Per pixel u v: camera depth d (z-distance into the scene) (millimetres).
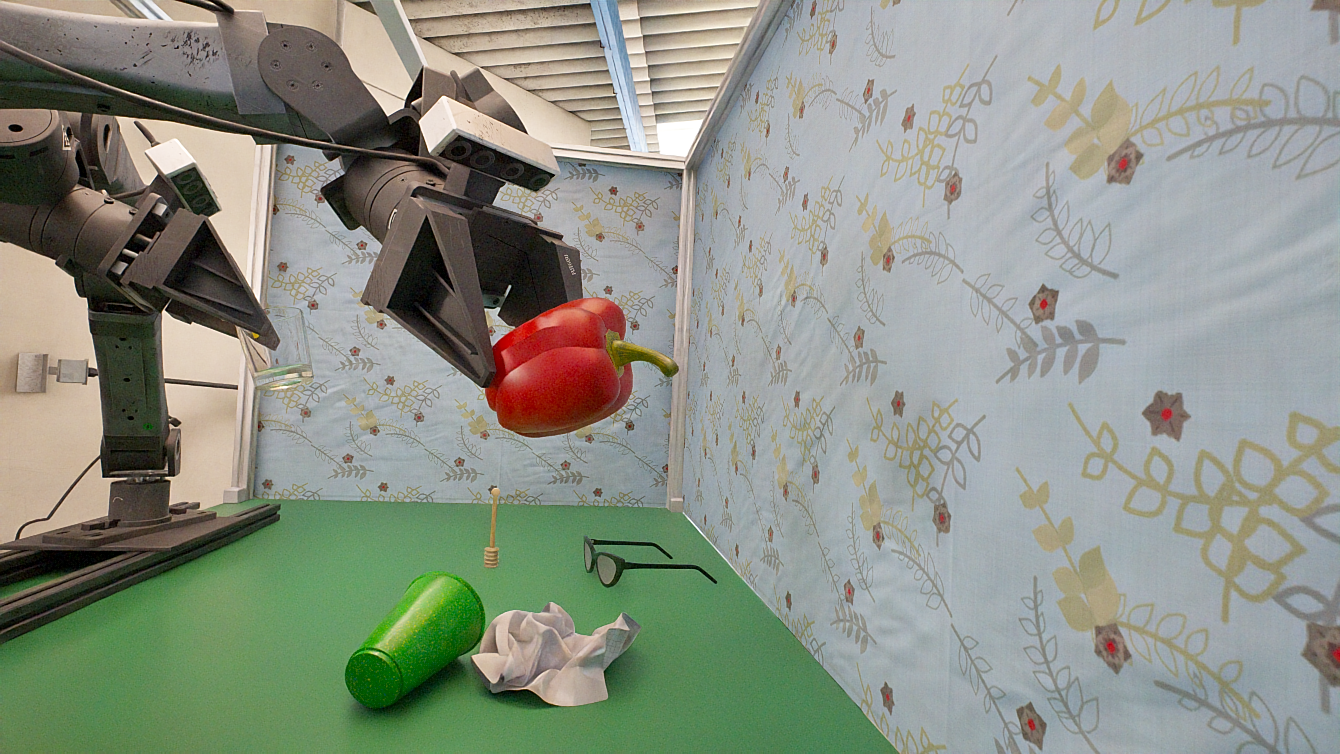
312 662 570
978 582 391
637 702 526
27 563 760
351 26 2422
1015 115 380
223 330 549
